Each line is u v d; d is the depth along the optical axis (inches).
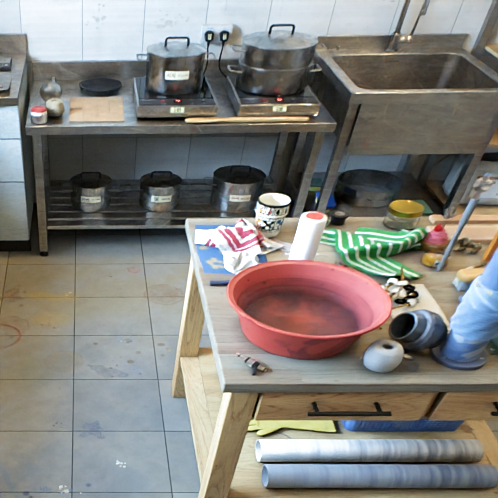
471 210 64.59
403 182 134.38
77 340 110.98
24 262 128.99
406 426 81.31
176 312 116.19
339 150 112.22
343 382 58.06
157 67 108.71
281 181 141.40
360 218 78.96
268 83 108.67
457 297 66.94
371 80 121.12
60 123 109.75
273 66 106.55
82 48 121.45
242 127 108.55
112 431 95.61
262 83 108.98
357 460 77.34
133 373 104.65
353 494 75.28
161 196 126.90
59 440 94.44
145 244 133.02
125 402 99.87
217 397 87.29
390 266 71.00
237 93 111.26
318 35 119.12
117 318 115.23
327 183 116.98
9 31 119.38
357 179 133.03
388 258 72.16
